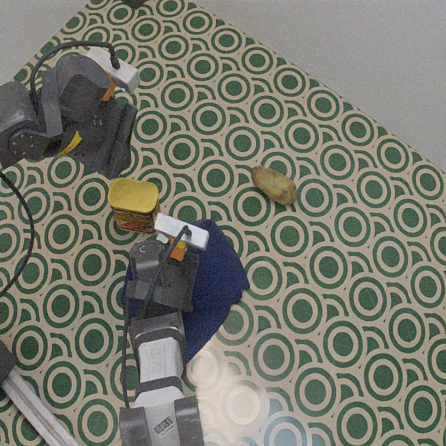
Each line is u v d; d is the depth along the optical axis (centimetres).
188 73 129.4
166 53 132.4
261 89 127.1
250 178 116.6
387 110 118.4
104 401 96.5
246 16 130.5
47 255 109.1
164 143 120.6
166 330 73.6
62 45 65.4
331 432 93.9
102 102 76.8
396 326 102.3
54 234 111.2
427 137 114.6
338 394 96.9
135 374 98.8
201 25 136.5
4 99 62.6
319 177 116.7
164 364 66.1
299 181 116.3
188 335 101.8
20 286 106.1
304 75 129.1
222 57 131.6
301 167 117.8
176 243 81.5
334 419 94.9
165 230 88.7
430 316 103.0
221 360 100.0
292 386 97.7
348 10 107.4
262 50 132.6
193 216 112.8
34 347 100.7
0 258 108.8
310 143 120.5
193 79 128.5
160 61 131.2
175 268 91.1
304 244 110.0
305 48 124.0
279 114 123.9
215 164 118.2
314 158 118.8
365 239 110.4
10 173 117.8
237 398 96.9
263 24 128.4
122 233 111.2
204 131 121.9
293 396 96.9
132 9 139.7
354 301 104.7
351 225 111.7
